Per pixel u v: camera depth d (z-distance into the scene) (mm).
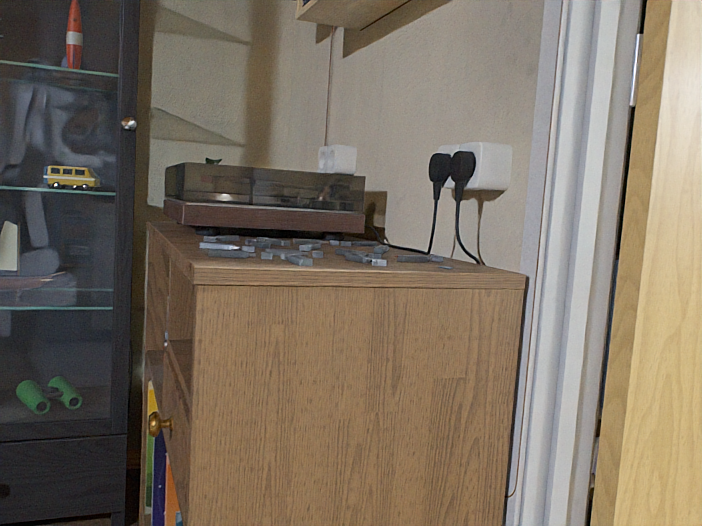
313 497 761
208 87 1920
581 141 816
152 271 1510
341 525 778
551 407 850
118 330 1539
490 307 816
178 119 1901
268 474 737
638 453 855
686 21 797
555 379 847
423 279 775
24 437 1495
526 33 872
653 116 806
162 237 1074
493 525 859
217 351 699
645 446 859
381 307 762
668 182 817
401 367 781
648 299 829
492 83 947
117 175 1501
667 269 835
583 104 810
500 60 929
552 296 829
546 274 822
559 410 842
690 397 881
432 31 1129
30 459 1505
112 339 1541
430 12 1138
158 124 1883
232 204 1168
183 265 771
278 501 745
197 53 1897
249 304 705
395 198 1258
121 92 1479
